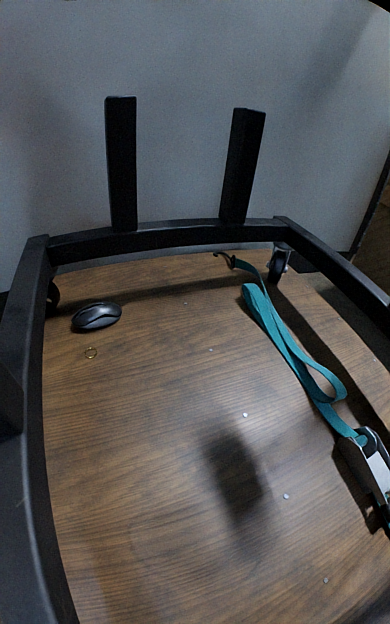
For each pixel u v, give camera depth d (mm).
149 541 223
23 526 112
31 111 279
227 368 385
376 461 258
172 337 420
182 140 424
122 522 234
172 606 176
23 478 132
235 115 282
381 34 191
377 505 244
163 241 399
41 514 130
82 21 172
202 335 428
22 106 264
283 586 189
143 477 271
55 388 338
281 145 479
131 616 165
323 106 400
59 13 142
